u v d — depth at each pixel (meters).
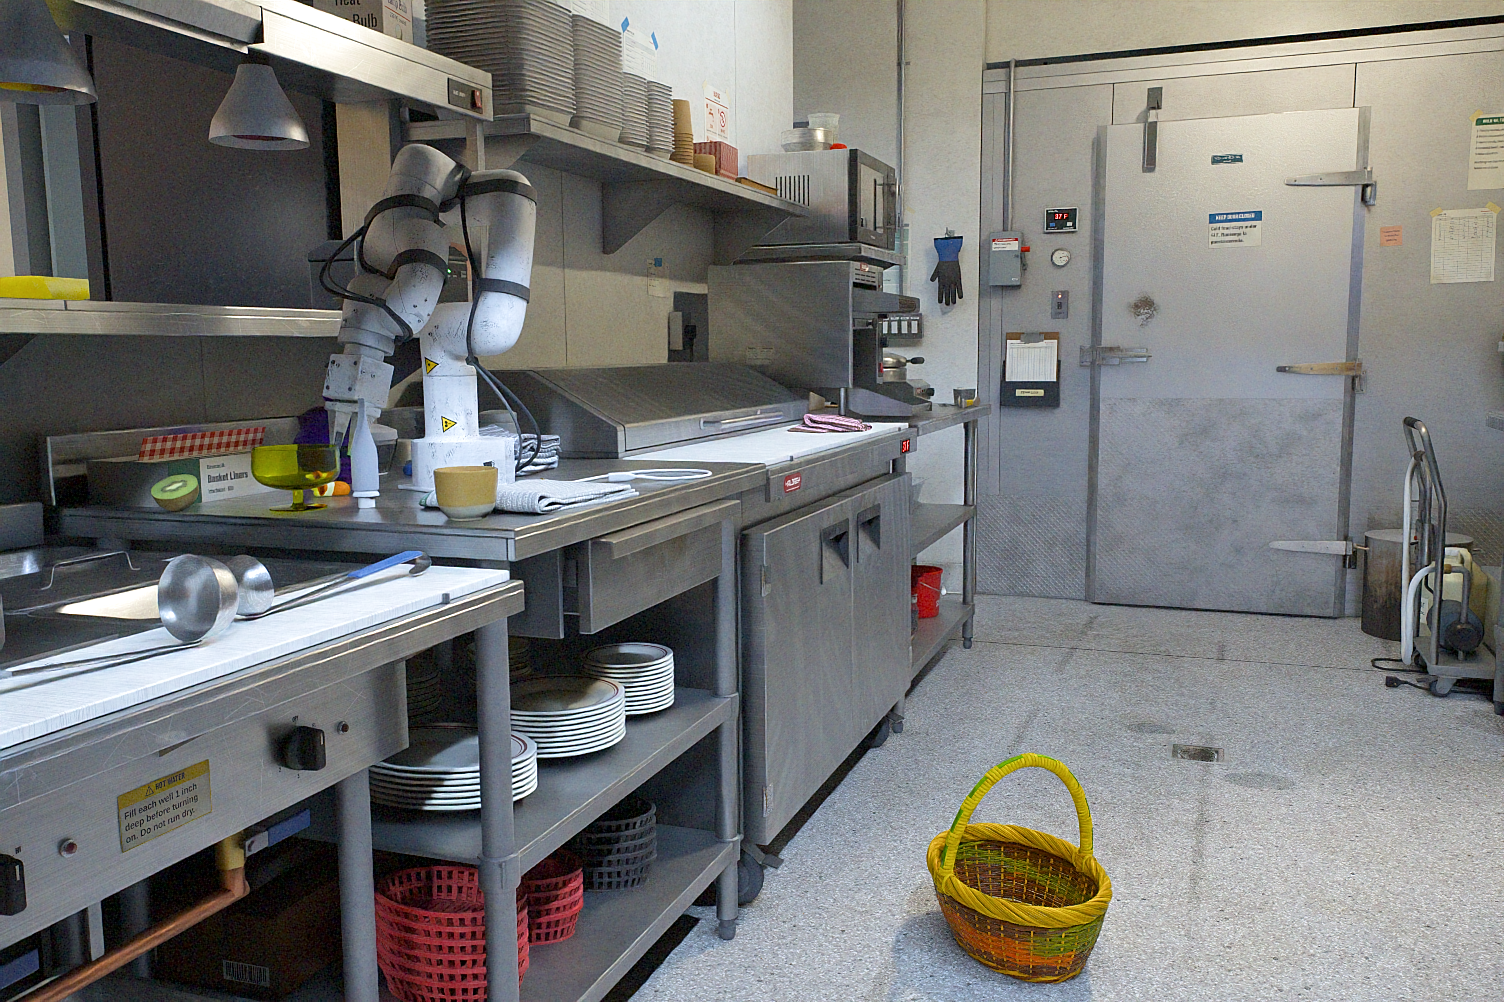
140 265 2.763
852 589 2.959
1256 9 5.125
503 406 2.524
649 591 1.875
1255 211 5.037
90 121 2.763
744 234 4.038
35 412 1.768
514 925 1.621
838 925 2.456
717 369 3.372
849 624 2.939
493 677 1.568
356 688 1.464
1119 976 2.251
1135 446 5.303
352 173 2.523
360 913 1.543
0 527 1.675
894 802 3.112
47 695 0.954
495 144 2.542
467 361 1.866
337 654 1.168
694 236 3.929
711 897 2.585
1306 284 5.004
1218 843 2.844
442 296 2.322
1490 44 4.777
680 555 1.979
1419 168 4.904
